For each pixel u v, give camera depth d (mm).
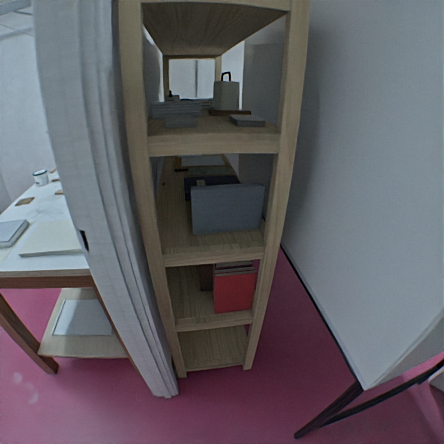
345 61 452
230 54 1847
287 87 491
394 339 392
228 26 665
